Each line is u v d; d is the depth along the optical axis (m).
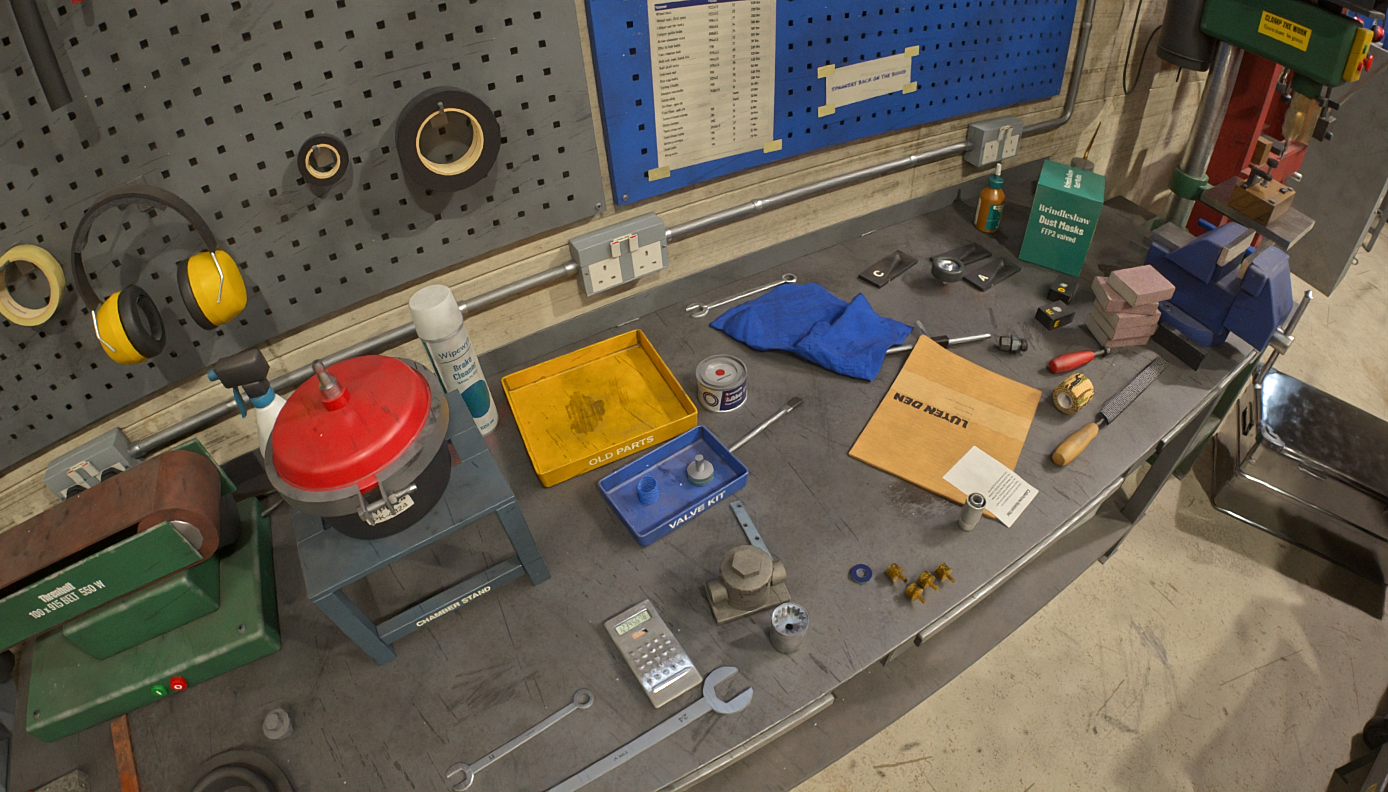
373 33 0.630
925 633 0.732
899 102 1.080
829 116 1.028
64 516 0.561
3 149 0.454
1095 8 1.199
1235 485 1.611
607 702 0.643
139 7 0.470
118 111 0.518
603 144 0.895
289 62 0.599
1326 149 2.188
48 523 0.553
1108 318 0.954
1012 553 0.731
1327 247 2.373
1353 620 1.321
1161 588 1.544
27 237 0.521
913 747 1.349
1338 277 2.365
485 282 0.939
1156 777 1.181
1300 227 1.111
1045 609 1.560
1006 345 0.978
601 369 1.024
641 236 0.972
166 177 0.609
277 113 0.626
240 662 0.663
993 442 0.854
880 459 0.851
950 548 0.746
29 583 0.598
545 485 0.856
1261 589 1.473
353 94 0.661
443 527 0.617
